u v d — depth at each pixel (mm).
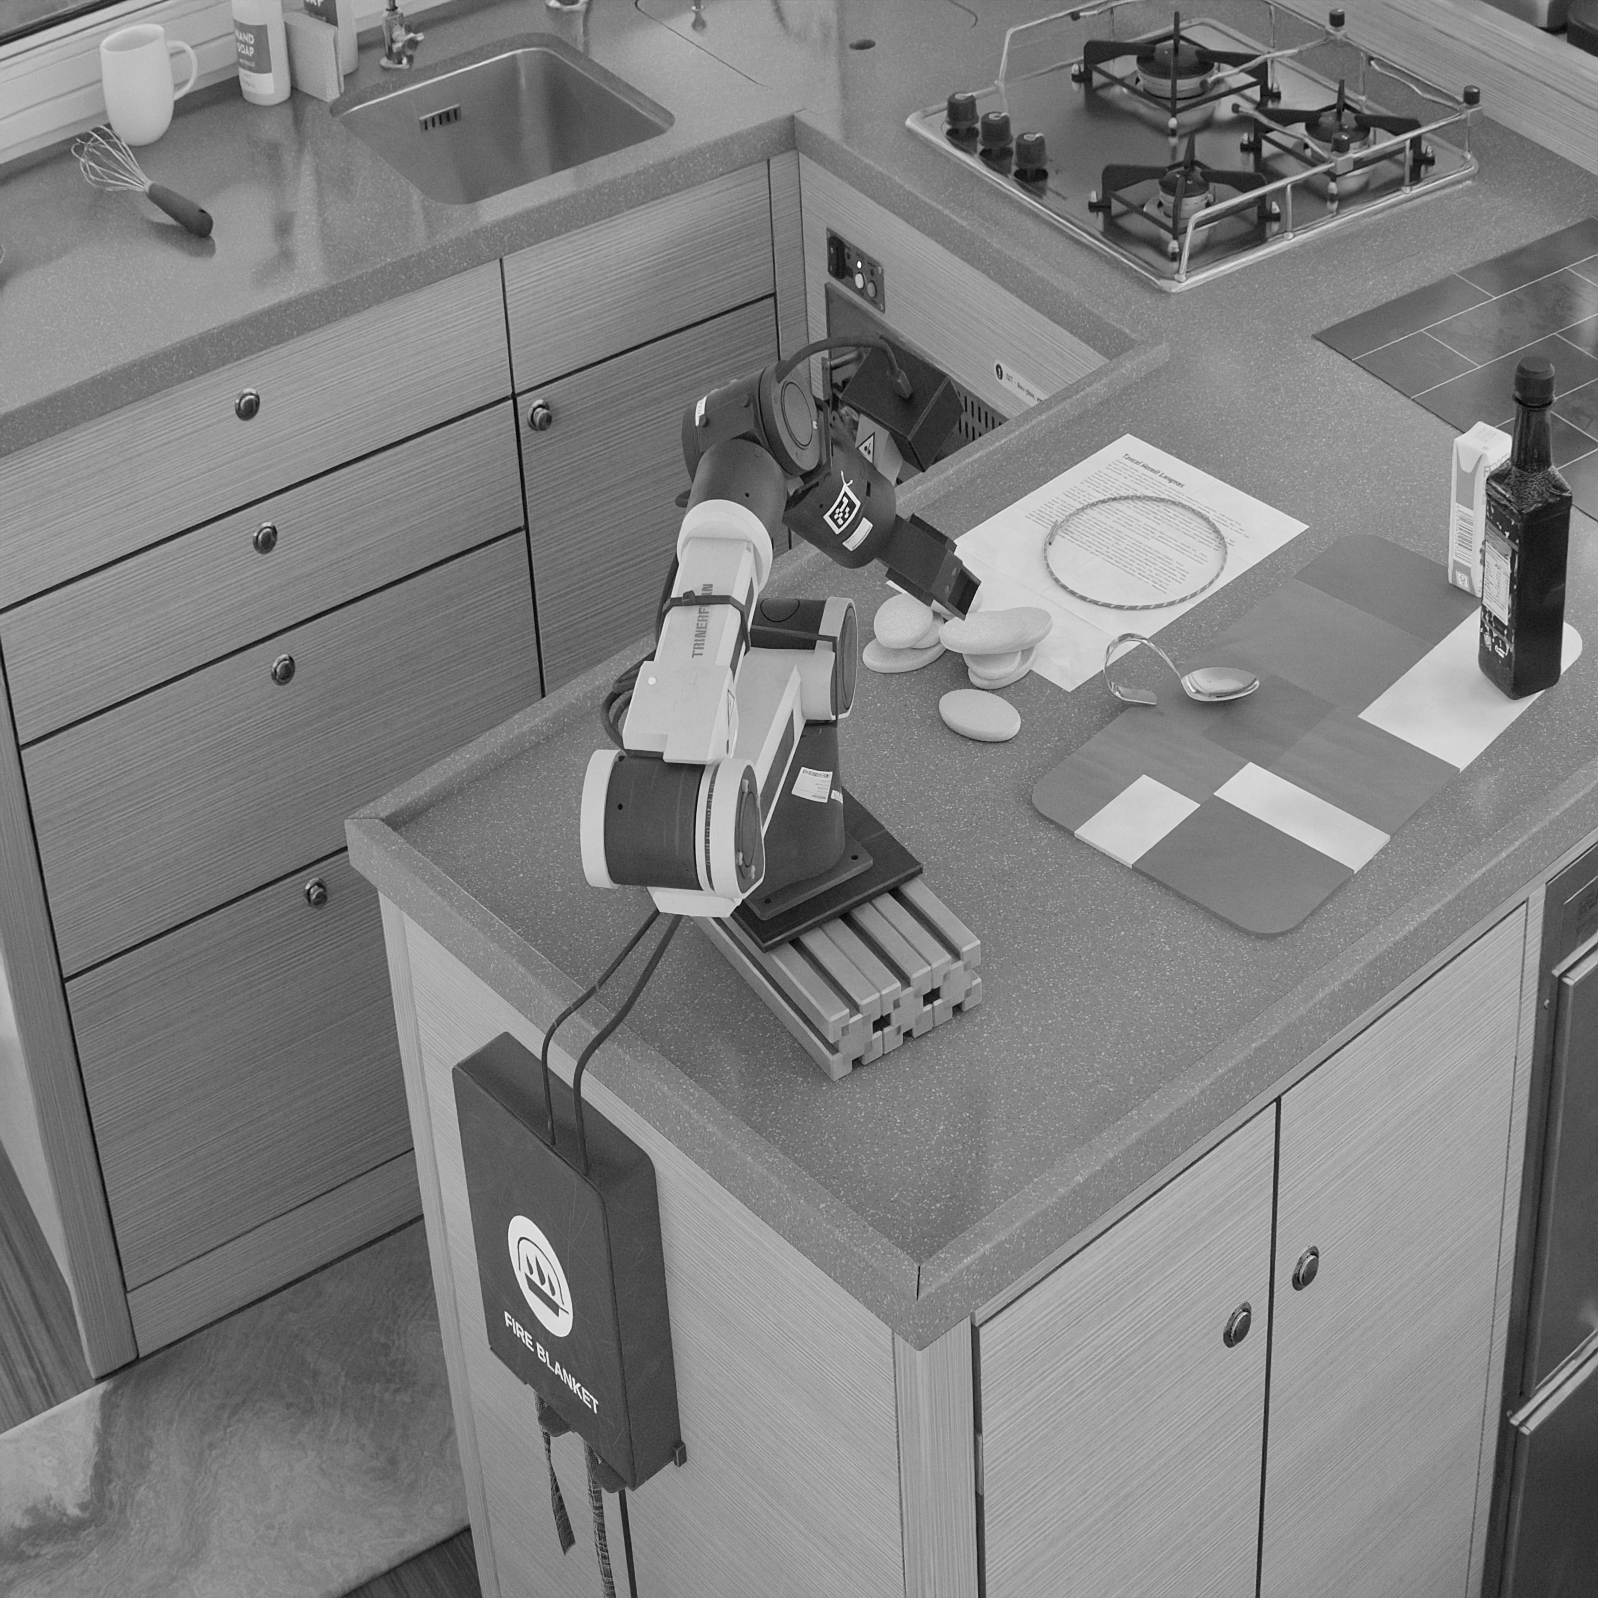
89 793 2789
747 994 1866
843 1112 1769
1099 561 2253
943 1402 1684
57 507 2661
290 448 2787
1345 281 2615
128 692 2776
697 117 3024
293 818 2939
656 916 1853
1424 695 2070
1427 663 2103
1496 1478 2213
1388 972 1840
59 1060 2874
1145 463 2370
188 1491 2898
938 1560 1733
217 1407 2992
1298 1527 2020
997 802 2011
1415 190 2748
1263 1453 1959
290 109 3154
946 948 1828
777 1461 1845
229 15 3217
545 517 2989
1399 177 2775
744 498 1649
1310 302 2585
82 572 2701
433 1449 2930
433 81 3221
